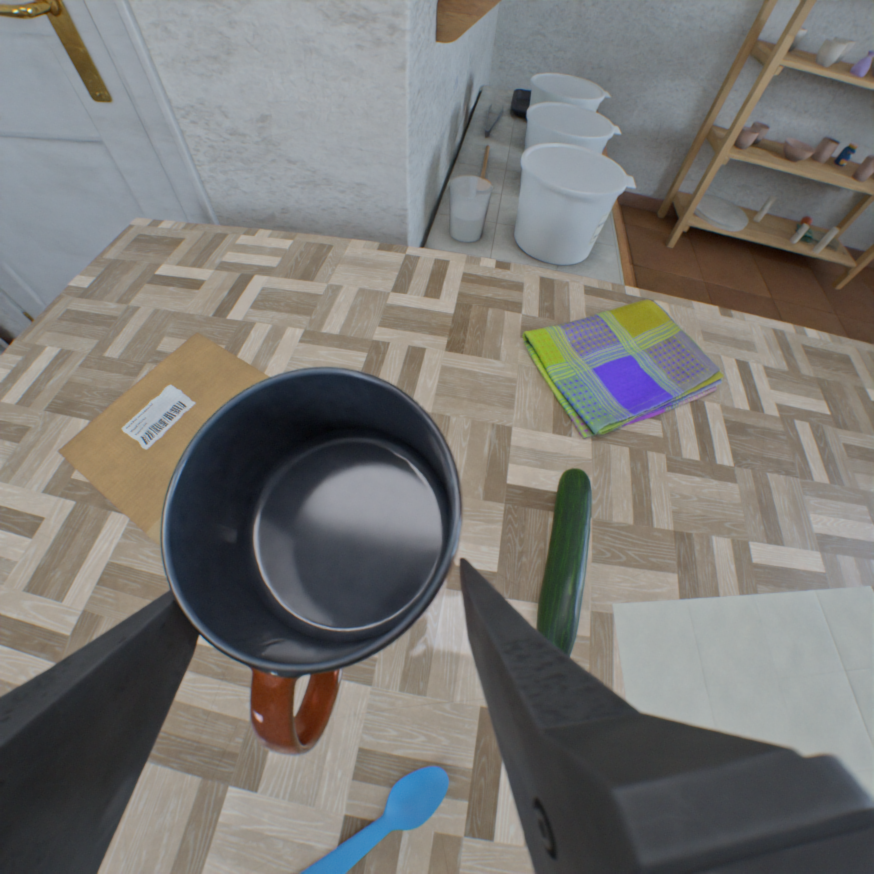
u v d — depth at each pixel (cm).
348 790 27.6
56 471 38.9
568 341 52.1
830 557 39.8
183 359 47.4
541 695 6.0
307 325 52.0
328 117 57.5
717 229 190.1
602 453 44.9
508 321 54.7
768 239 190.6
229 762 27.8
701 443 46.6
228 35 49.2
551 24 158.5
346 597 13.2
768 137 177.1
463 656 33.4
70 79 56.1
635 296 60.0
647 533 40.3
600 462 44.3
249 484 13.8
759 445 47.1
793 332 59.3
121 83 56.0
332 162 63.8
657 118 181.8
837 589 37.9
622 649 34.2
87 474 38.7
